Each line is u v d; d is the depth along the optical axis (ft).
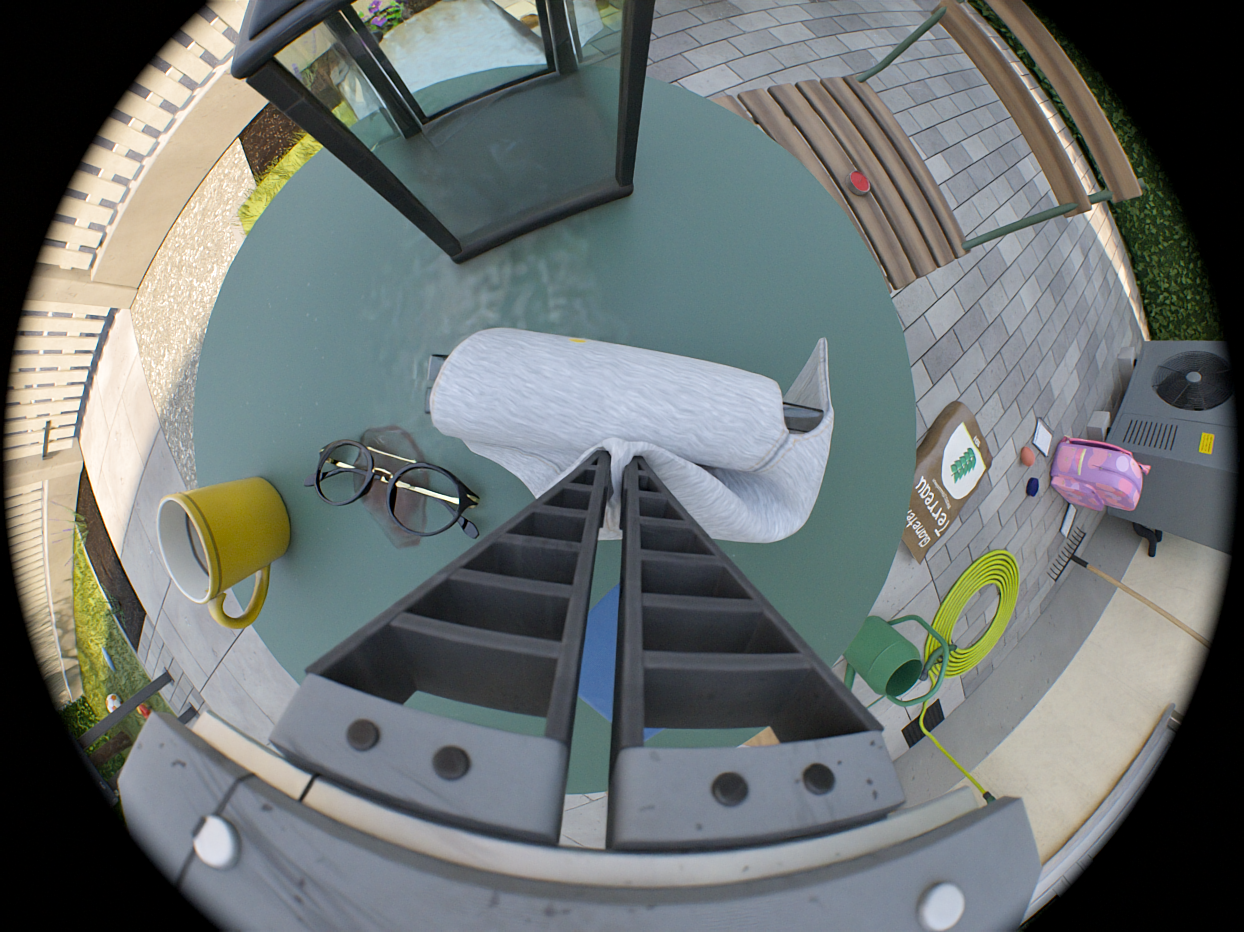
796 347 0.814
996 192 2.830
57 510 2.349
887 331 0.812
